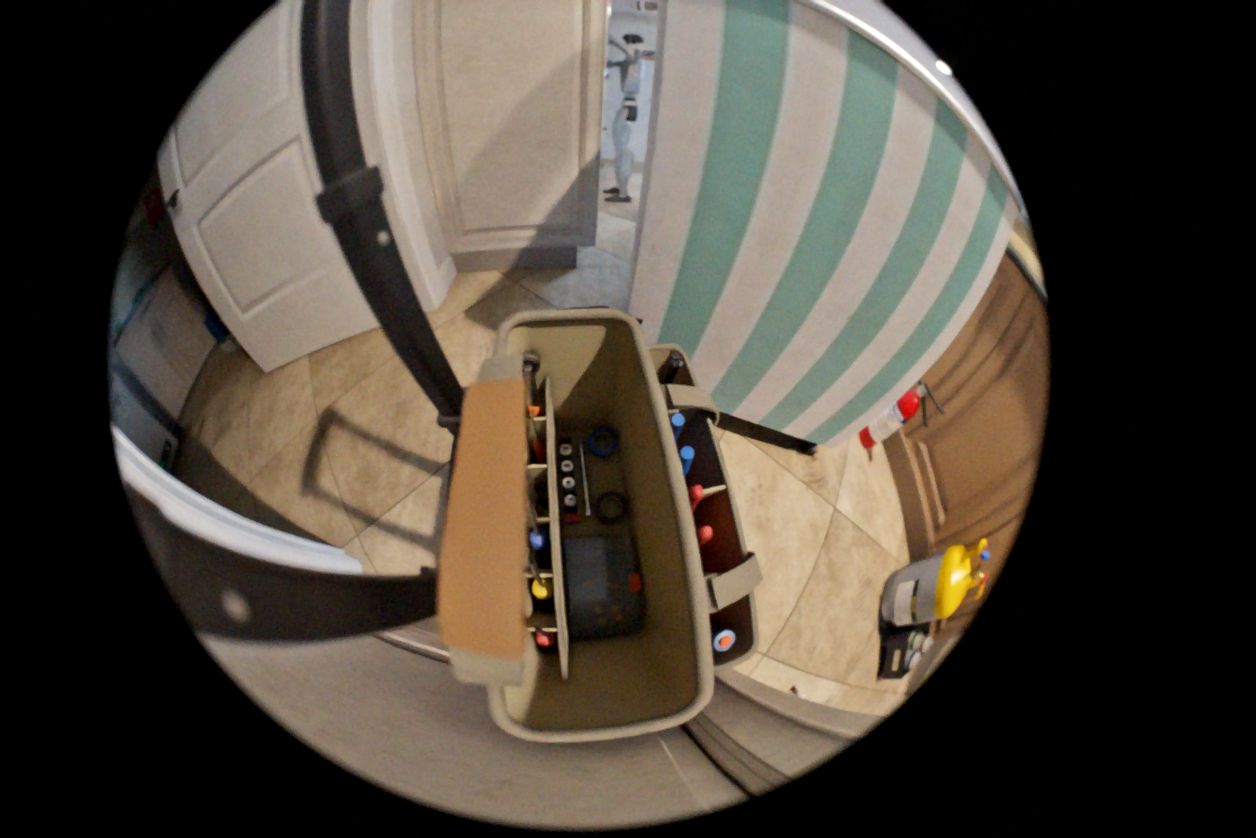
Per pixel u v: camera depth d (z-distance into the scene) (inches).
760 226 11.57
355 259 3.61
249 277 17.30
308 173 15.05
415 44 13.15
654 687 4.82
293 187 14.84
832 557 15.14
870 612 8.28
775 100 6.26
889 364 11.61
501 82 20.88
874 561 12.65
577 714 3.54
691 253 14.73
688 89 7.84
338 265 25.26
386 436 24.33
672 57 6.71
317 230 20.51
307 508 17.20
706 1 3.27
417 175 26.75
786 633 11.22
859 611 9.24
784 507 19.97
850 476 20.66
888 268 8.25
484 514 4.08
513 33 15.18
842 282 10.83
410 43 12.50
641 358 11.34
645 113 99.79
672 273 16.28
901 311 9.00
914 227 5.55
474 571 3.29
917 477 14.18
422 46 13.83
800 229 10.42
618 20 55.98
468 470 4.72
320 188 17.22
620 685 5.40
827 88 4.10
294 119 9.00
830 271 10.90
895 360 11.08
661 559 11.15
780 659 9.34
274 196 13.73
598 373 16.88
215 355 29.07
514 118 25.24
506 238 39.71
